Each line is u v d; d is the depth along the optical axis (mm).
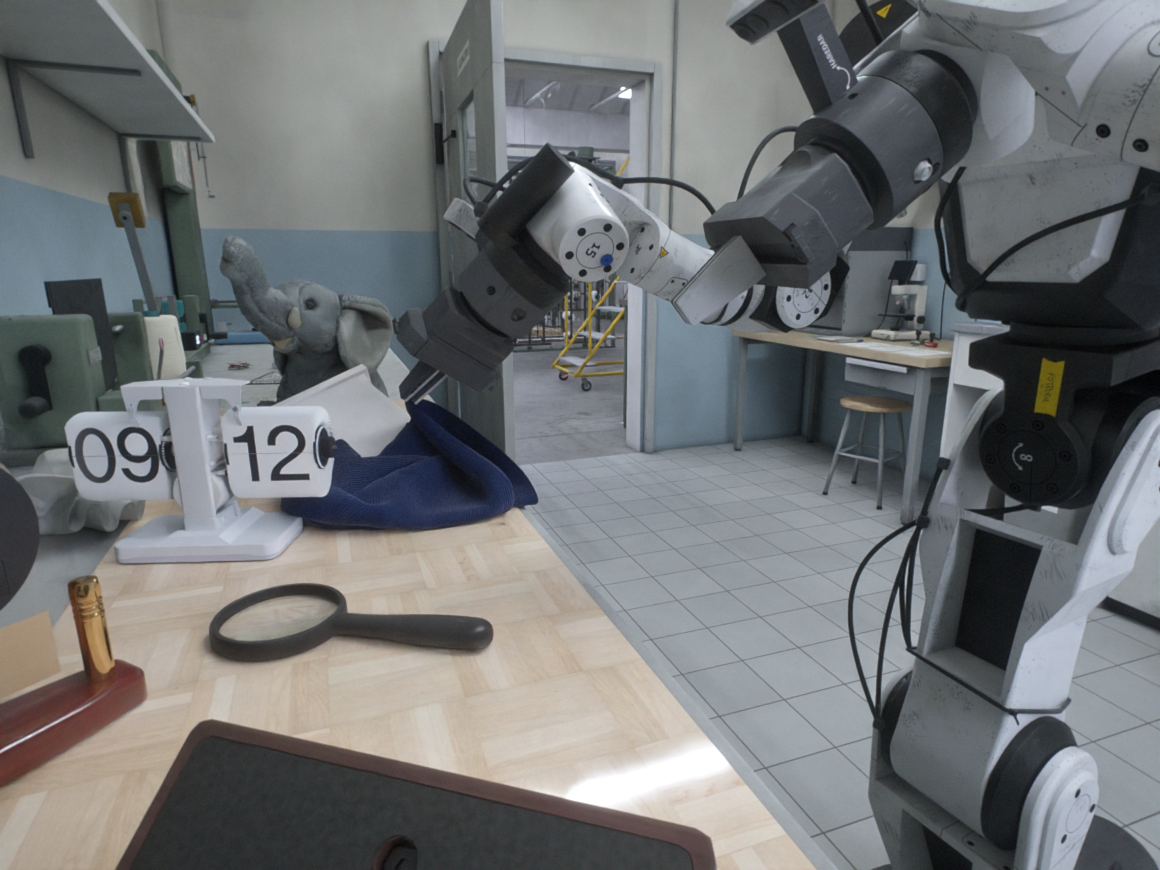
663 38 3741
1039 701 695
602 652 436
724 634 2181
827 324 3999
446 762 341
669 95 3824
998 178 616
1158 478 629
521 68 3528
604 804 314
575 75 3664
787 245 423
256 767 158
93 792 324
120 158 2124
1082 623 703
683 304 453
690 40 3795
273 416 569
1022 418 677
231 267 763
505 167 2443
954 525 726
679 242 688
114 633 463
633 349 4219
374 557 579
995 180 619
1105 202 551
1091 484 657
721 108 3948
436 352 678
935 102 419
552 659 429
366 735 361
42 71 1448
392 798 148
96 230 1816
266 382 1438
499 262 637
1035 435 670
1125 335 623
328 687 402
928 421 3669
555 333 10250
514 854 137
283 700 390
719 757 344
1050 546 648
